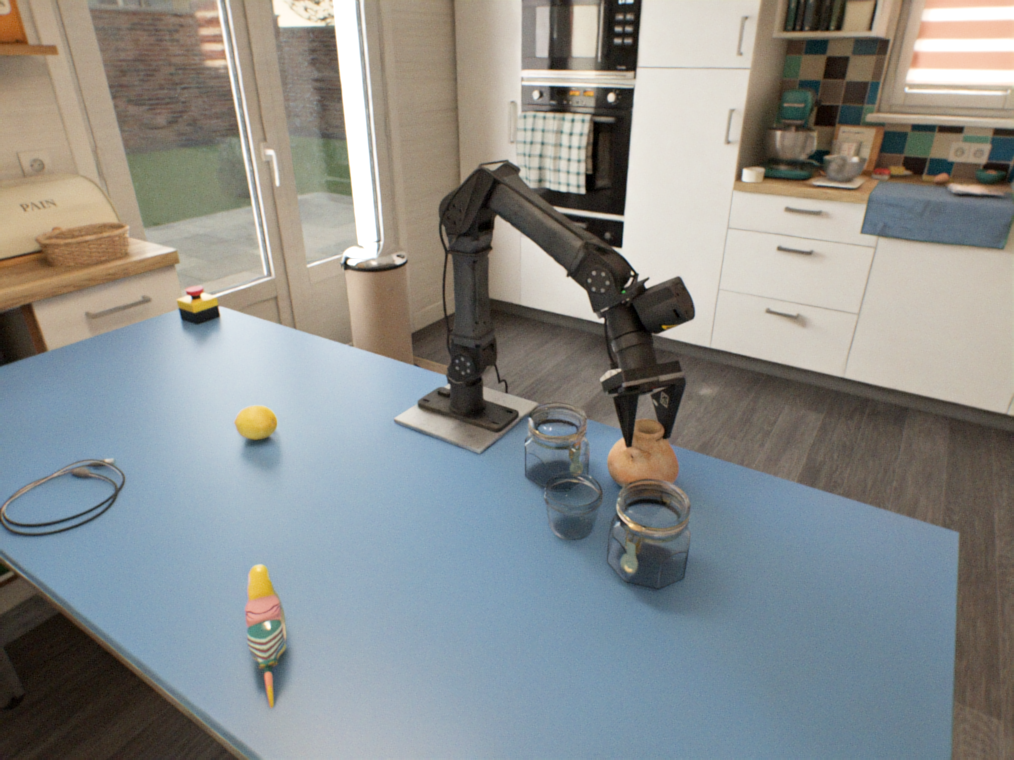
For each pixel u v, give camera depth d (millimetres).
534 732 654
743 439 2623
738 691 696
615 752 635
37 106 1904
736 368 3210
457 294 1091
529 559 876
